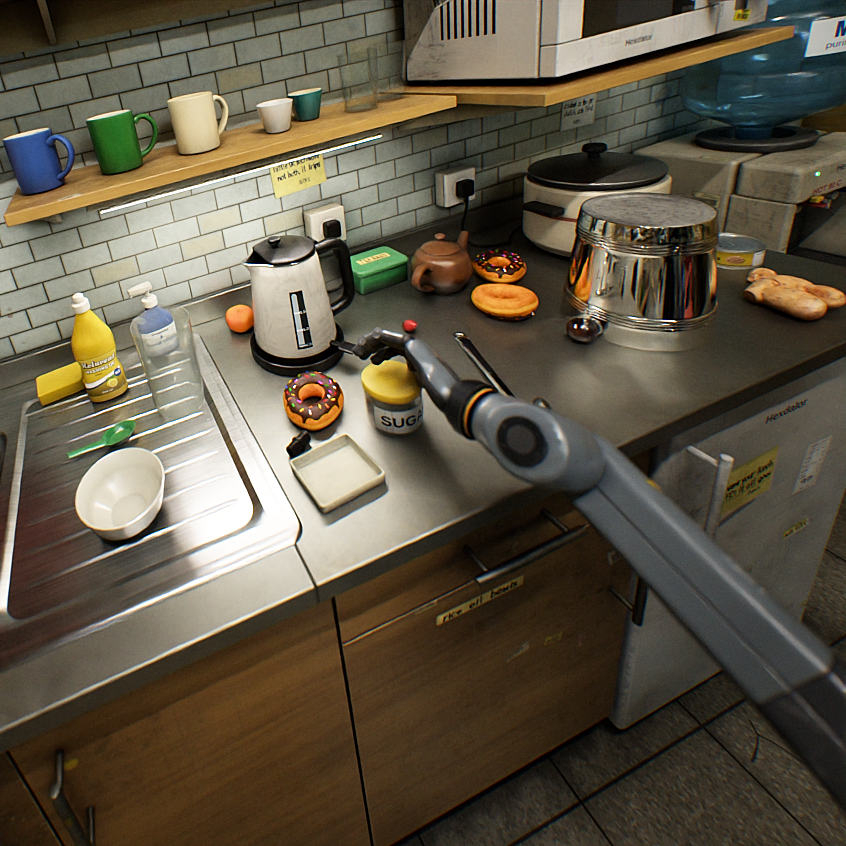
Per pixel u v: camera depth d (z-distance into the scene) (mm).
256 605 498
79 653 490
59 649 497
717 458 690
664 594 374
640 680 832
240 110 951
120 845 588
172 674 527
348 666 610
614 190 886
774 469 746
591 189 907
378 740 679
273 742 613
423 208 1136
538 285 922
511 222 1195
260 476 642
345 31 963
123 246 966
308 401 759
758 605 335
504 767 809
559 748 899
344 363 826
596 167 921
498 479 572
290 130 807
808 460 767
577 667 778
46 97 851
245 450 689
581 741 901
